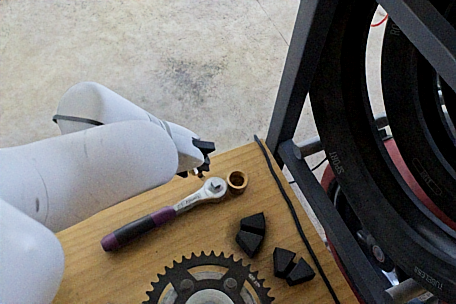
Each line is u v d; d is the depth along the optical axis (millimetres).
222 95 2190
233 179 946
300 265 851
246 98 2190
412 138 955
